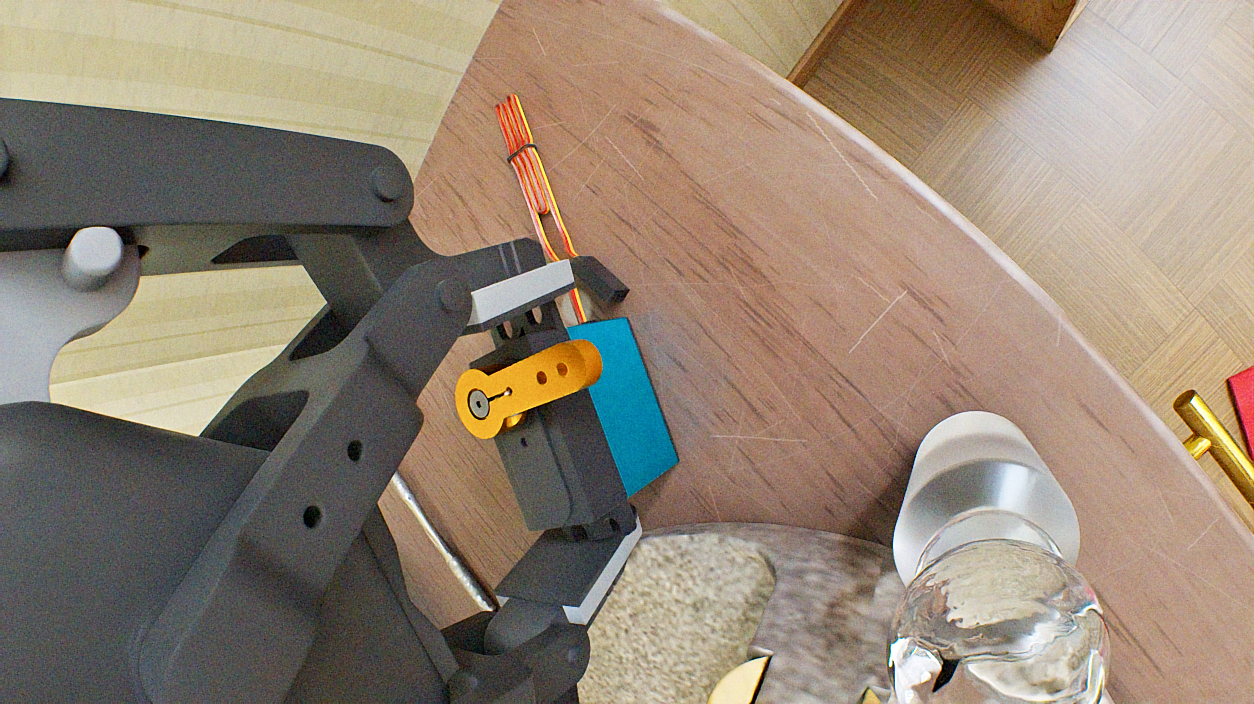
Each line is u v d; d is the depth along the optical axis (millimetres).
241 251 65
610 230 136
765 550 111
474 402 103
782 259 113
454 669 70
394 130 389
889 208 99
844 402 111
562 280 111
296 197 55
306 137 56
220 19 231
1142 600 79
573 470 104
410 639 63
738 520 130
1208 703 70
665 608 134
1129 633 80
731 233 119
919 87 709
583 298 144
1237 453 136
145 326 331
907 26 696
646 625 139
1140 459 78
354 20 294
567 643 94
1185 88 489
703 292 125
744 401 124
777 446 121
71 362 293
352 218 62
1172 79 496
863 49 742
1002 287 89
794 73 759
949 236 93
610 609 145
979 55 648
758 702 66
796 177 108
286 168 54
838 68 771
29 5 150
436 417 190
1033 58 604
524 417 105
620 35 124
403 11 314
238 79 267
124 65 207
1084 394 83
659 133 124
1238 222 482
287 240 71
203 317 372
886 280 102
